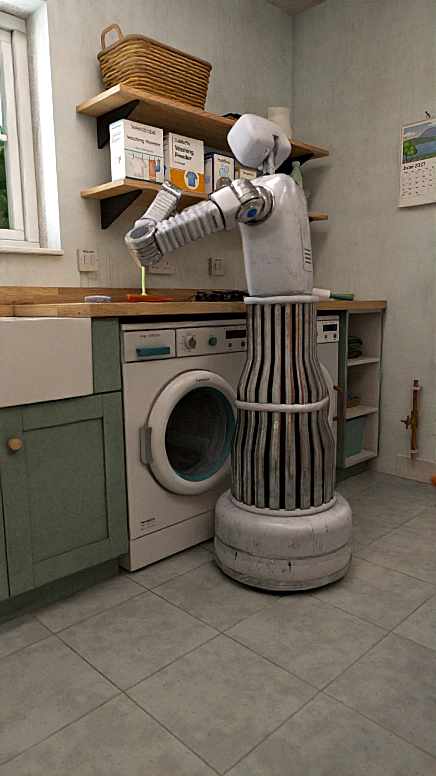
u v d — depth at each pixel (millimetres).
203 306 1881
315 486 1710
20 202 2221
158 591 1734
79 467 1632
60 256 2160
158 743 1130
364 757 1087
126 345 1719
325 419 1787
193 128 2361
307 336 1694
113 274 2339
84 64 2151
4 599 1498
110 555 1734
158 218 1641
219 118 2273
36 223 2254
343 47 2783
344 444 2645
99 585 1778
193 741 1134
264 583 1686
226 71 2676
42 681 1324
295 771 1057
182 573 1849
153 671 1354
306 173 3031
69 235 2178
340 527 1714
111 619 1583
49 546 1588
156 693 1277
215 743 1128
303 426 1682
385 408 2855
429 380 2667
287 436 1680
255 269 1671
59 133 2107
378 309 2744
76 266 2213
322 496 1755
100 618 1589
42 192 2208
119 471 1726
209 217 1535
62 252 2132
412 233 2641
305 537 1654
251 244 1664
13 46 2136
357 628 1520
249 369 1742
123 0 2243
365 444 2924
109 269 2323
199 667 1367
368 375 2862
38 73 2121
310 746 1116
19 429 1480
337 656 1400
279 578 1672
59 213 2140
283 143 1711
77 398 1596
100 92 2212
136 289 2406
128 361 1733
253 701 1246
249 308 1723
